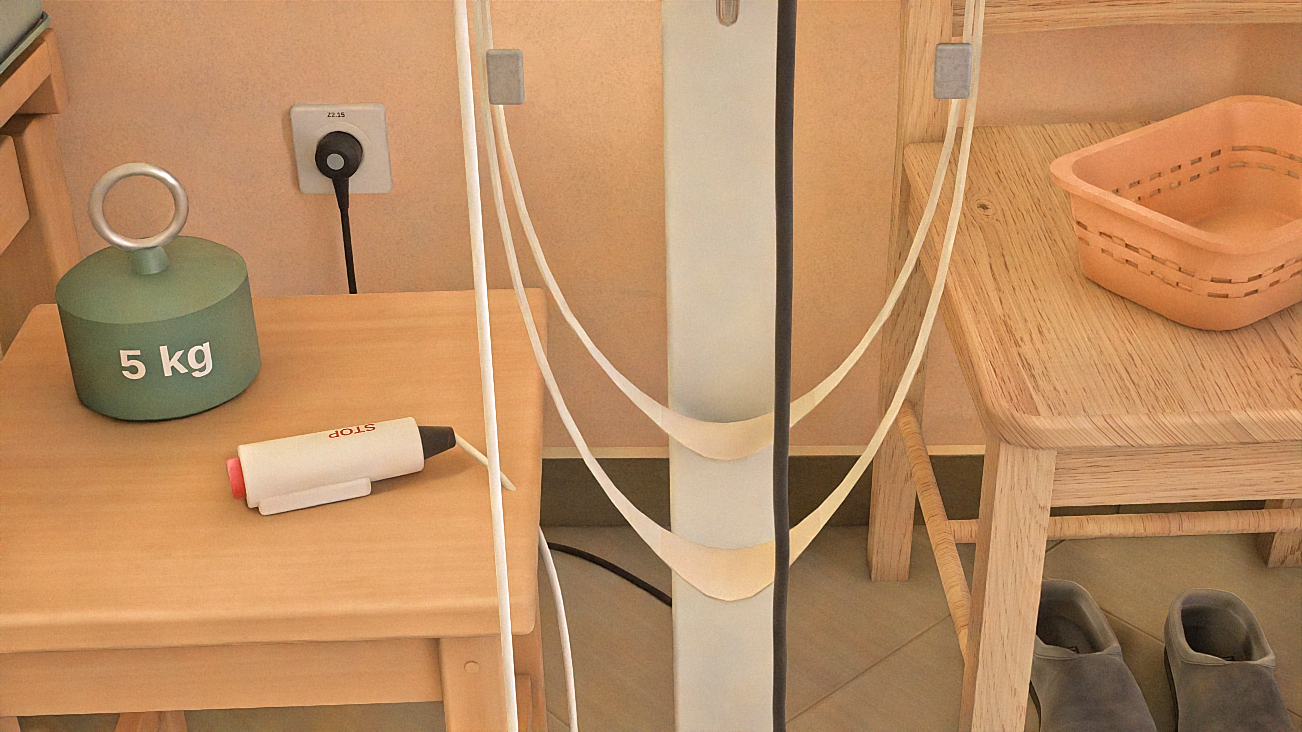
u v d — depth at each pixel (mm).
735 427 901
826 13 1443
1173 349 1063
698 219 852
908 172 1332
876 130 1494
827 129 1495
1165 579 1605
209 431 996
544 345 1084
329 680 907
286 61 1476
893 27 1448
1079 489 1043
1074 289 1134
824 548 1660
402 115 1498
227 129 1509
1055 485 1041
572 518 1693
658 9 1445
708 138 831
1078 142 1346
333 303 1131
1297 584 1594
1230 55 1452
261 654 897
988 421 1018
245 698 911
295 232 1557
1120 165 1158
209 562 886
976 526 1330
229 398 1020
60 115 1506
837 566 1634
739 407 906
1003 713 1113
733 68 813
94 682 903
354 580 870
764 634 980
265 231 1557
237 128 1508
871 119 1489
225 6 1454
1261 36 1443
